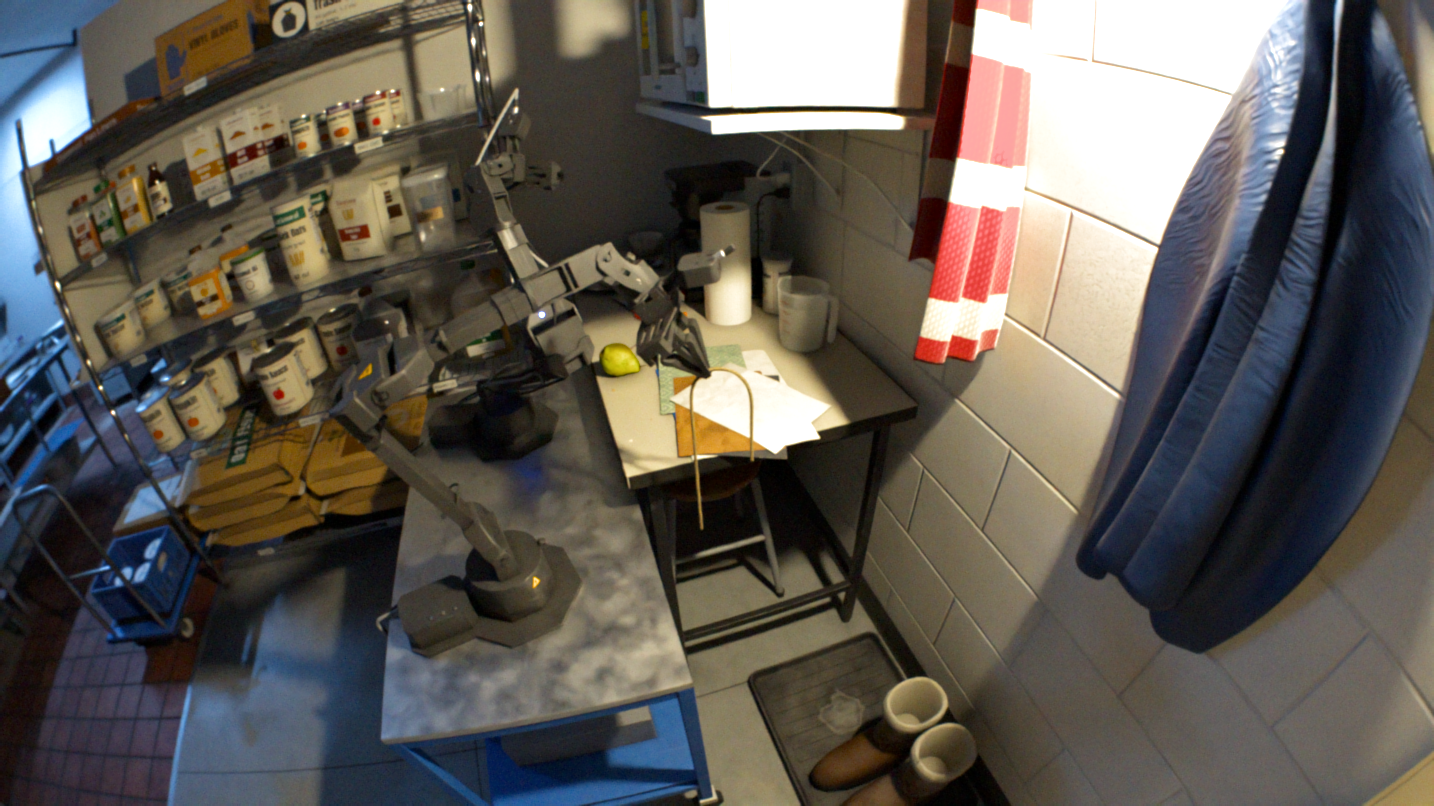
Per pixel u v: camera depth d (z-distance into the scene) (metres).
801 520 1.871
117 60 0.800
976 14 0.518
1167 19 0.371
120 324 1.022
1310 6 0.175
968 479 0.999
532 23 1.390
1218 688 0.488
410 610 0.753
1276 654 0.403
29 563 1.475
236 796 0.970
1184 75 0.387
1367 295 0.246
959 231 0.681
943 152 0.702
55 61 1.430
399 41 1.272
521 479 1.076
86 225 0.846
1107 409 0.650
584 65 1.526
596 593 0.852
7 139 1.425
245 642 1.407
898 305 1.097
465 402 1.313
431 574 0.879
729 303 1.326
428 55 1.335
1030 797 0.899
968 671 1.095
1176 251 0.482
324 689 1.316
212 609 1.494
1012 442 0.860
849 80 0.691
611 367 1.152
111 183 0.943
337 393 0.567
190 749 1.040
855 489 1.486
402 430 1.687
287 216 1.129
